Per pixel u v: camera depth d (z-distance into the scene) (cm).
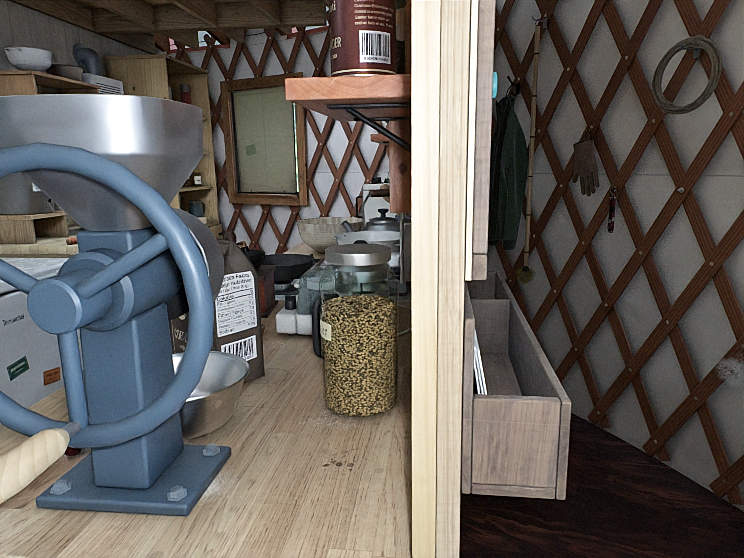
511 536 181.0
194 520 54.5
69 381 49.1
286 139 407.2
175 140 52.0
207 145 423.2
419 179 38.5
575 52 238.5
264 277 123.2
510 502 198.8
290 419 75.4
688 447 213.0
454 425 42.2
